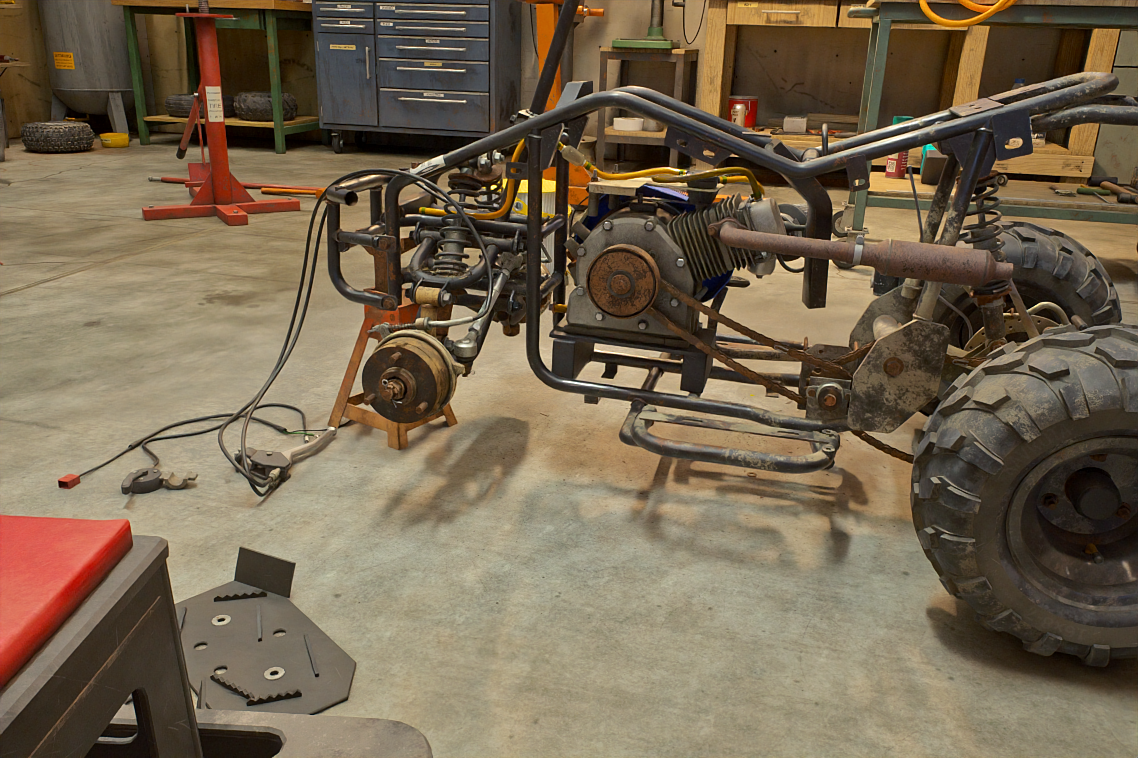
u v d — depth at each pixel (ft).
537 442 5.342
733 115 15.337
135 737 2.192
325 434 5.206
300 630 3.583
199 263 9.129
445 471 4.955
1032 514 3.416
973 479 3.274
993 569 3.351
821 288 4.476
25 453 5.015
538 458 5.141
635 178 4.682
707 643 3.606
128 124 19.659
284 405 5.719
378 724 2.471
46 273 8.600
